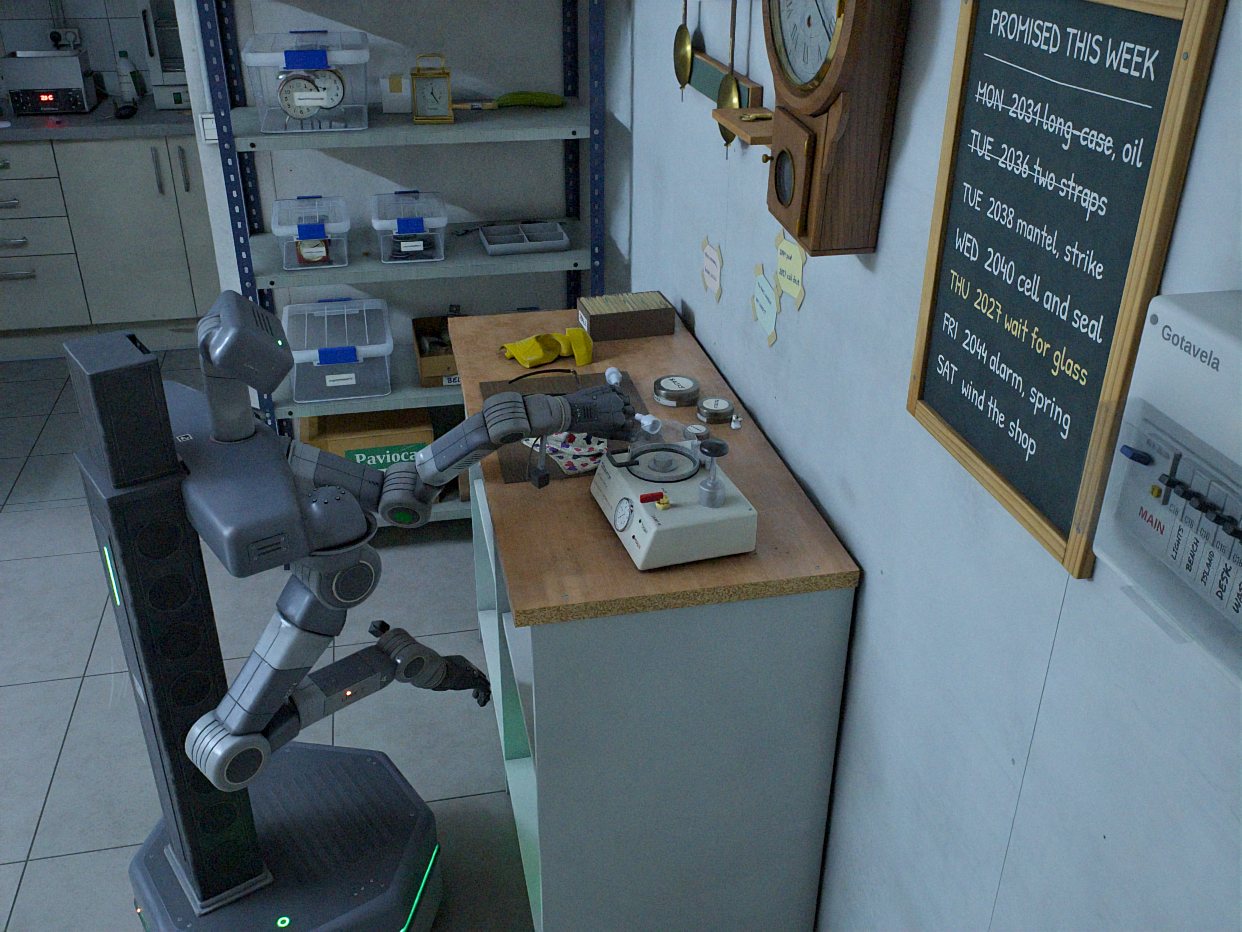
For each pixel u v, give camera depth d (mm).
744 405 2220
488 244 3114
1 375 4451
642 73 2778
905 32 1415
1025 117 1166
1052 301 1150
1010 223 1212
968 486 1374
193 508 1571
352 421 3259
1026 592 1267
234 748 1599
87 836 2394
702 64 2193
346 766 2225
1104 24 1029
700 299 2458
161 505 1603
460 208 3310
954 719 1467
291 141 2750
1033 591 1252
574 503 1864
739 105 1986
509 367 2348
